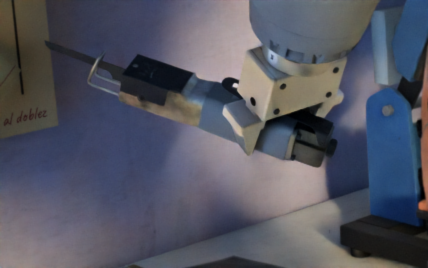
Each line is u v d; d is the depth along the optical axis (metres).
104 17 1.378
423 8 1.162
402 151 1.356
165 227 1.484
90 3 1.362
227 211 1.549
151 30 1.426
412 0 1.172
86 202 1.399
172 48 1.451
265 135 0.968
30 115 1.291
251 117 0.933
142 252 1.466
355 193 1.668
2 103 1.265
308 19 0.825
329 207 1.608
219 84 0.991
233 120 0.932
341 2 0.807
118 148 1.419
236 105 0.941
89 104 1.382
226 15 1.500
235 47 1.517
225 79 0.976
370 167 1.410
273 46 0.868
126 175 1.433
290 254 1.417
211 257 1.431
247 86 0.927
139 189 1.449
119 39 1.397
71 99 1.364
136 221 1.453
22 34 1.269
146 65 1.002
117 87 1.405
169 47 1.447
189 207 1.505
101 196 1.412
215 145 1.519
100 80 1.387
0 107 1.264
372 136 1.395
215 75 1.502
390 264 1.346
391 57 1.672
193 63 1.476
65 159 1.371
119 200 1.431
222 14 1.495
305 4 0.812
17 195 1.334
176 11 1.446
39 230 1.361
